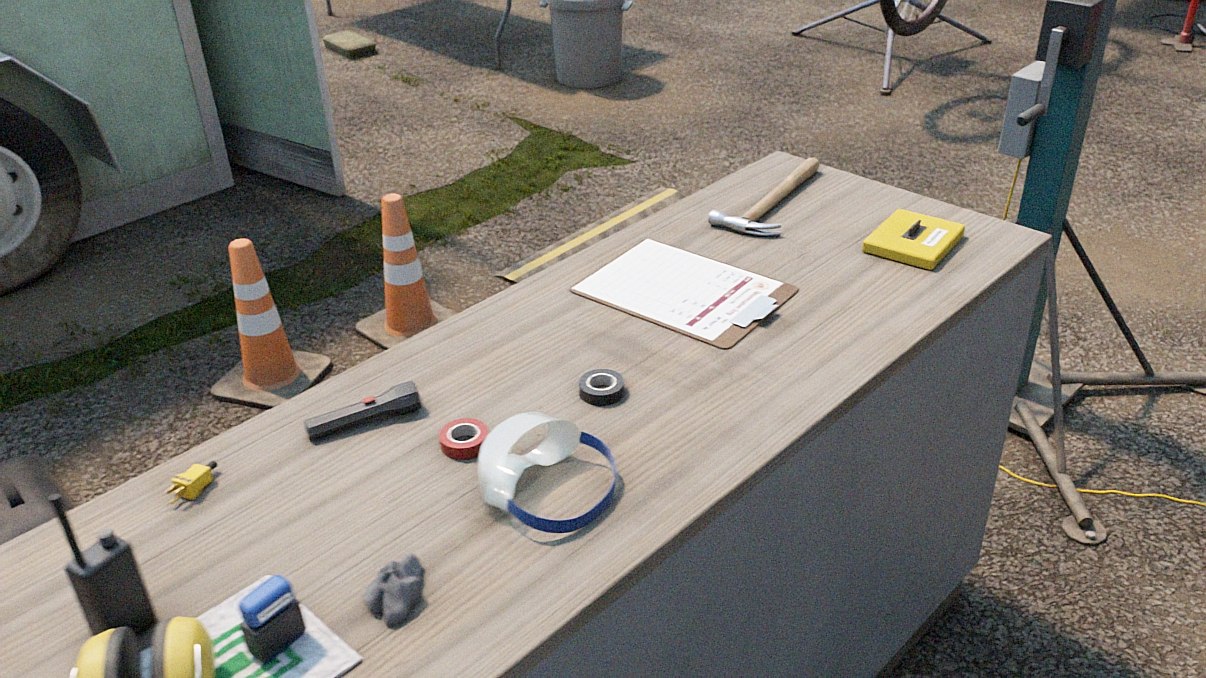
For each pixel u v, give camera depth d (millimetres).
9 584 1249
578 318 1710
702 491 1352
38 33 3618
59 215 3648
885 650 2076
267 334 3027
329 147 4103
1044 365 3064
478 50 5744
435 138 4718
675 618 1372
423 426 1481
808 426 1460
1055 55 2380
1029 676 2199
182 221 4078
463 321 1711
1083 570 2443
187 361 3263
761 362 1592
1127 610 2342
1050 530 2554
